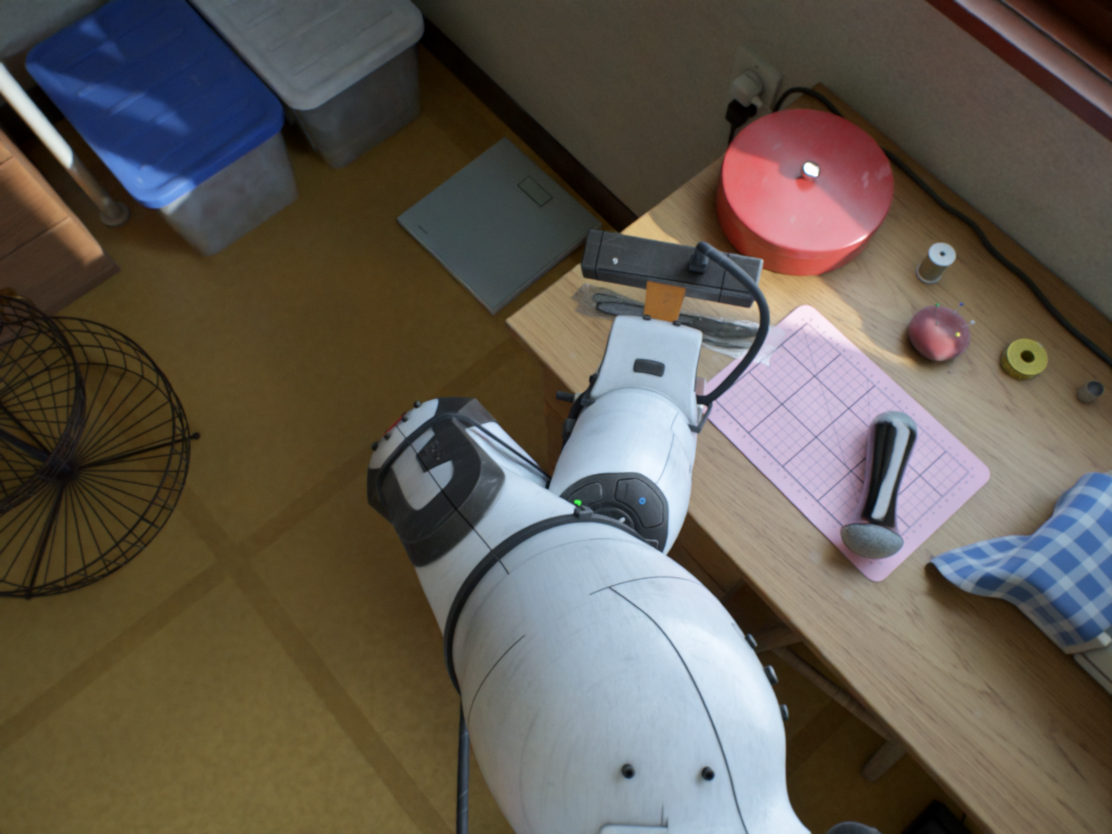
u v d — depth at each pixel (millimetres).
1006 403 969
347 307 1825
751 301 630
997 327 1000
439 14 1886
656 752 256
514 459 591
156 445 1711
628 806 256
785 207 987
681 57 1320
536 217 1863
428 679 1576
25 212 1551
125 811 1508
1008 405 969
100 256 1739
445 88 2010
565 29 1526
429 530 412
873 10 988
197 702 1567
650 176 1625
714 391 659
